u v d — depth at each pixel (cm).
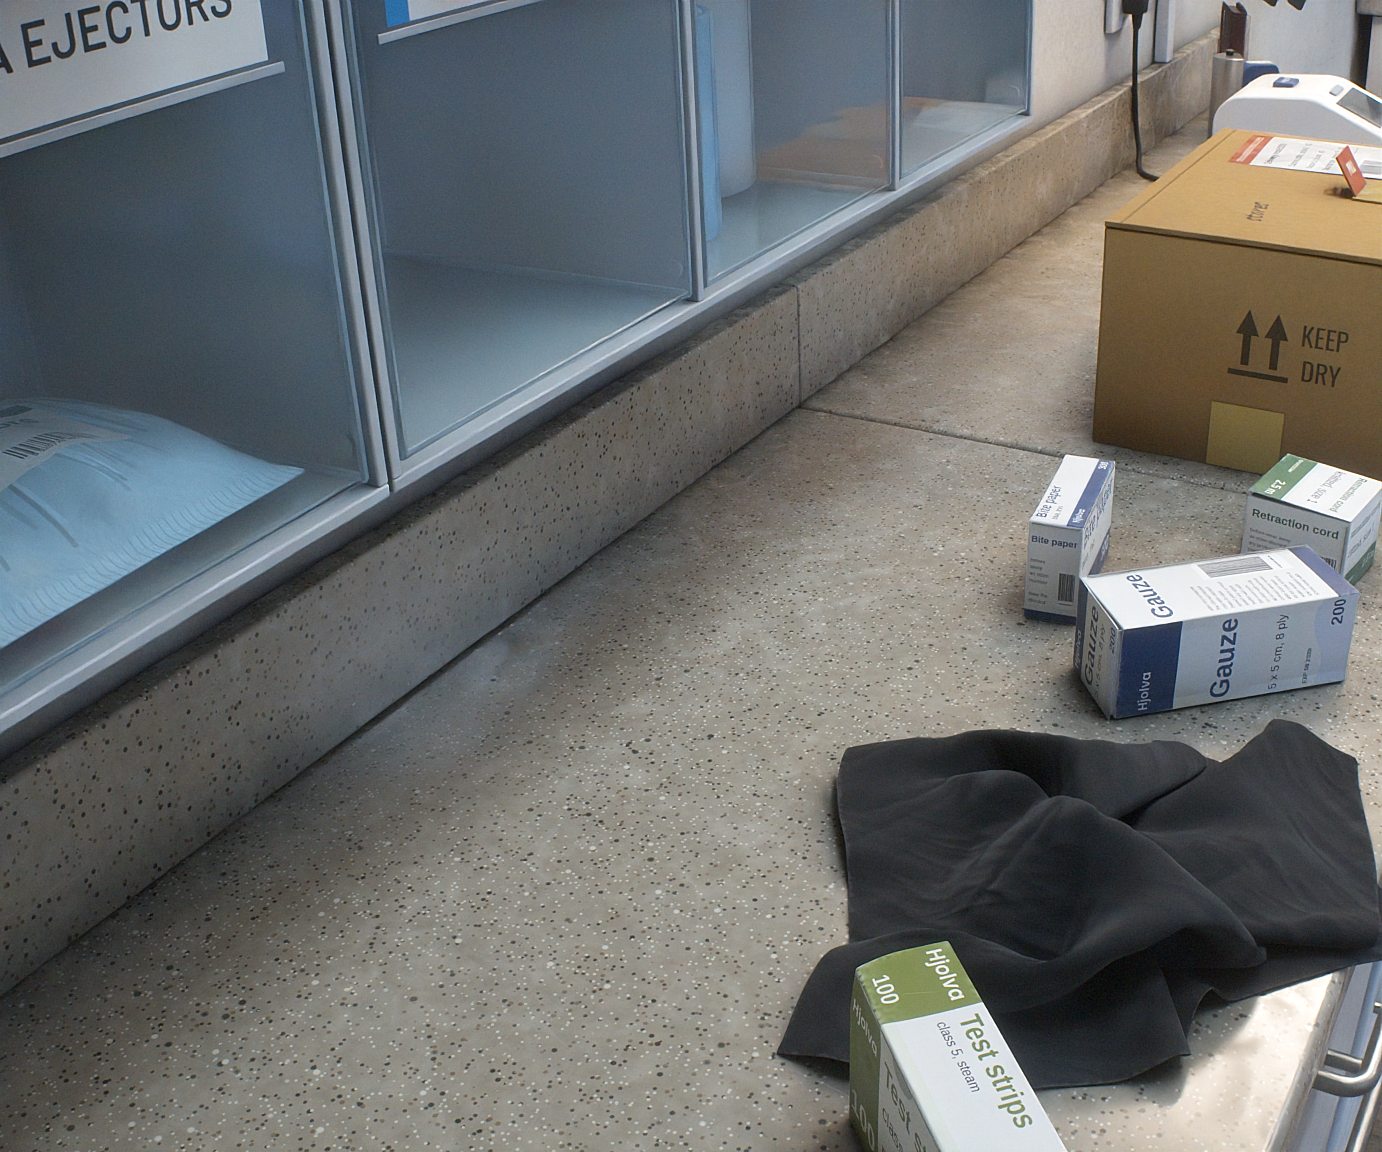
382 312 51.3
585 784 76.4
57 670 43.4
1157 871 60.4
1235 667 78.7
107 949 67.0
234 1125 58.0
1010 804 70.2
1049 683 82.1
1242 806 69.1
